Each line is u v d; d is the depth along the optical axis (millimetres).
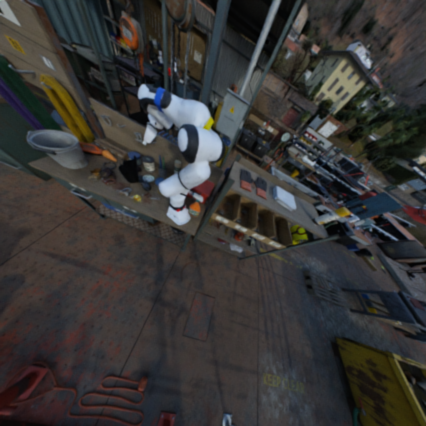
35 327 862
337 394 1367
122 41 3113
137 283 1219
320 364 1472
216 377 1073
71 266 1102
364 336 1975
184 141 340
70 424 730
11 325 831
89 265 1154
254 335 1368
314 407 1223
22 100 880
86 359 871
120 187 861
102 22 2939
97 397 809
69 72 735
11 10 565
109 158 941
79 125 910
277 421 1070
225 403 1011
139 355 974
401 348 2149
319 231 810
